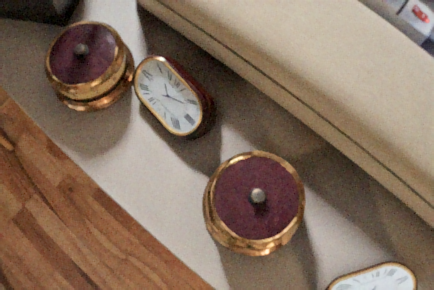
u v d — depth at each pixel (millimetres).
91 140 495
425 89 402
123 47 481
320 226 461
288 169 425
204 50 532
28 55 535
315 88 412
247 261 450
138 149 491
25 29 550
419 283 436
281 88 450
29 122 1297
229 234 408
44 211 1206
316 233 459
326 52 414
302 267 447
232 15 432
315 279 442
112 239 1181
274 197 416
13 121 1299
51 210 1207
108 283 1140
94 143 494
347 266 446
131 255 1166
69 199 1218
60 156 1260
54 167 1249
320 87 409
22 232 1184
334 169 482
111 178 481
